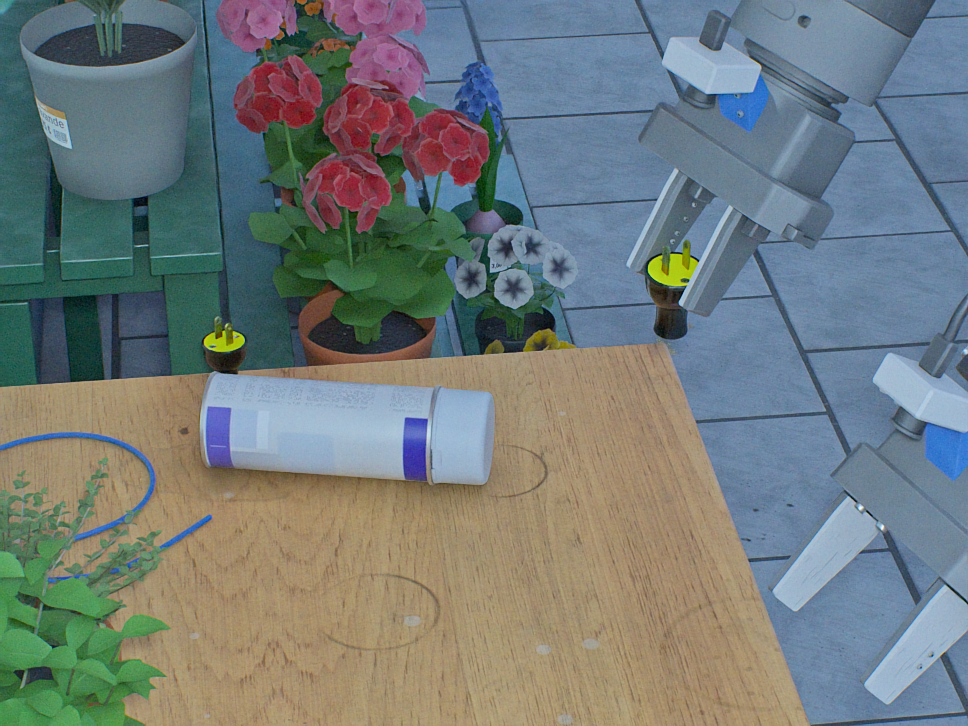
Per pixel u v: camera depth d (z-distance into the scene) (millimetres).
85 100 1909
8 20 2276
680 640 1543
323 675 1513
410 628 1554
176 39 1981
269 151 2250
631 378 1812
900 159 3813
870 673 1132
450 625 1557
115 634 1191
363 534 1642
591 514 1662
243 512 1664
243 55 2854
